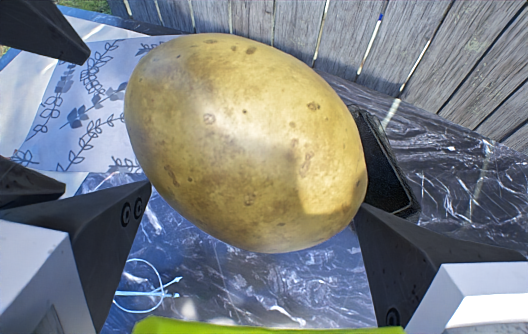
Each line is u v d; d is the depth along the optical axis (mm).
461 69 724
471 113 830
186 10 965
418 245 76
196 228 292
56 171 312
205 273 273
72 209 73
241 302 262
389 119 355
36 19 71
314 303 263
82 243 64
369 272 101
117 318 250
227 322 254
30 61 394
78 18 436
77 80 373
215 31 1006
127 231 95
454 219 299
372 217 105
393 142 340
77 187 307
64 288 56
